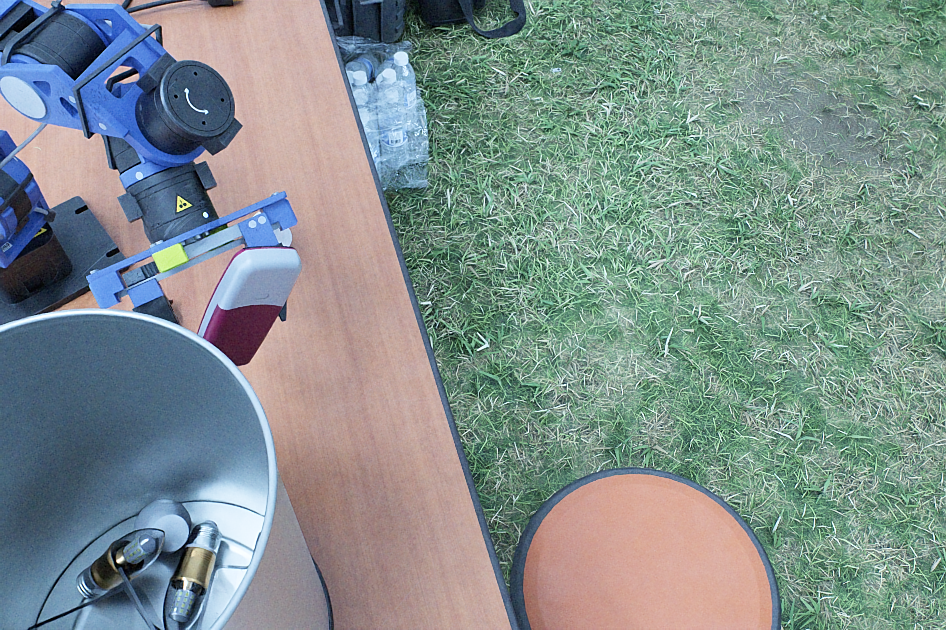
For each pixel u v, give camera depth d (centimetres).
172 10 121.2
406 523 79.5
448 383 173.4
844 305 185.5
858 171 210.1
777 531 157.5
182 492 77.6
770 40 238.0
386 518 79.7
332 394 86.9
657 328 182.3
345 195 102.1
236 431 63.4
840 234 196.4
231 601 44.8
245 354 71.9
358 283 94.8
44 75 58.3
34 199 84.8
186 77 60.3
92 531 75.8
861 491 162.3
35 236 88.9
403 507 80.4
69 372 59.6
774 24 242.1
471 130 212.5
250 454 65.7
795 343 181.0
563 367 176.2
